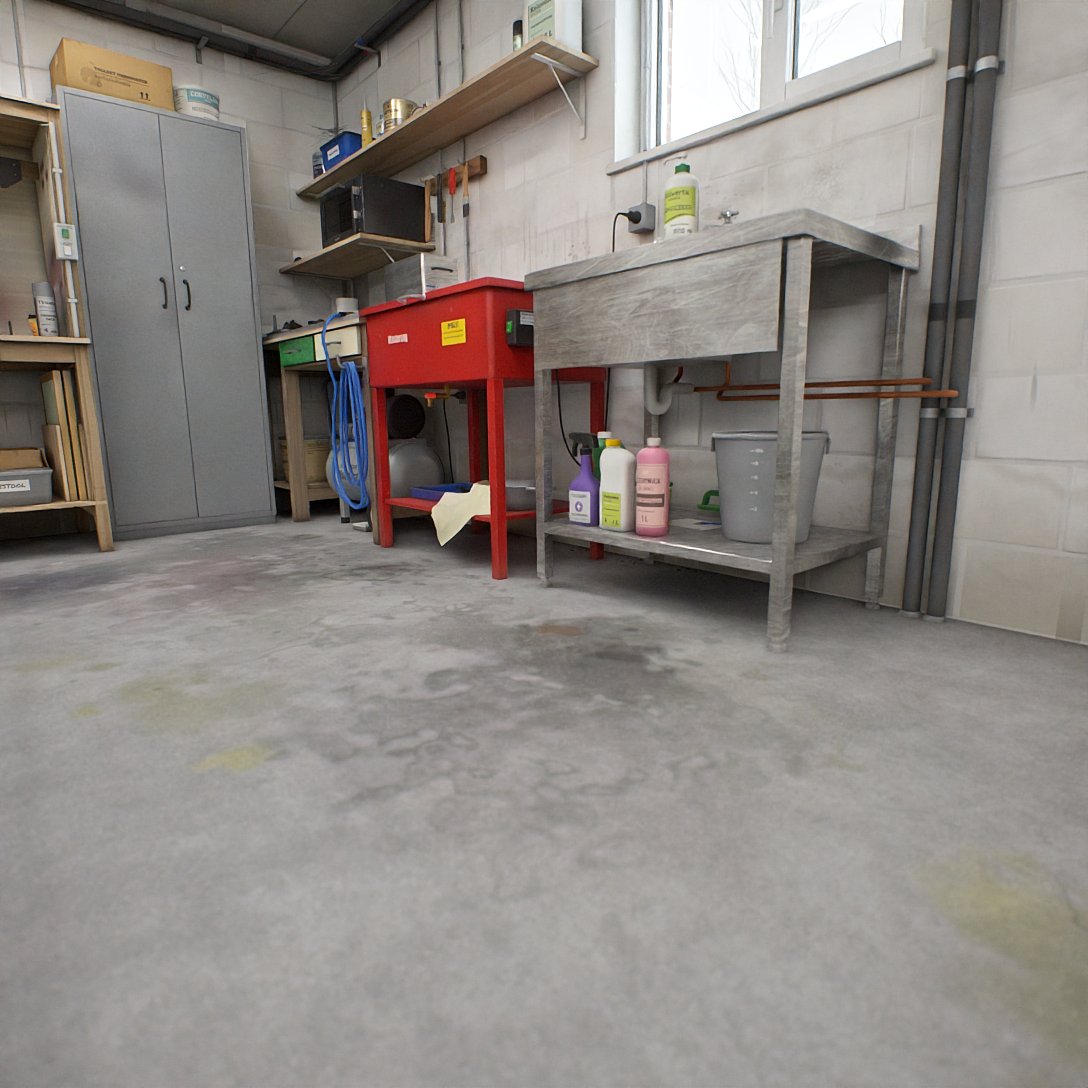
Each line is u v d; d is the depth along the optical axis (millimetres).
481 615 1795
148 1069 543
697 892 748
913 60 1581
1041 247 1468
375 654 1510
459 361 2143
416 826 875
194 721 1182
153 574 2303
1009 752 1040
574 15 2237
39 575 2305
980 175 1490
